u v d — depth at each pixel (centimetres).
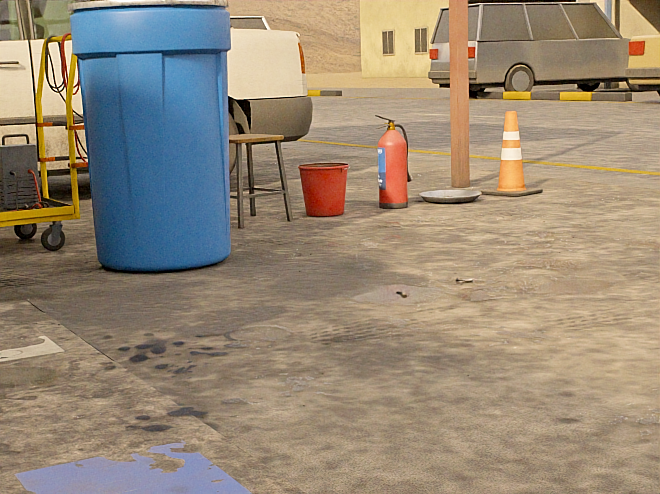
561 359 273.7
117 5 386.3
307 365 275.4
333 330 311.2
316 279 386.1
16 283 397.7
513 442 216.1
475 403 241.4
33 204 488.3
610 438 216.3
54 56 607.6
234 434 226.2
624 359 272.1
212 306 347.2
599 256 412.3
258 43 671.4
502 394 247.1
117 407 246.5
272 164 847.2
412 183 683.6
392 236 477.0
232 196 517.2
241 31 666.5
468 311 329.9
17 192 475.0
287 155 929.1
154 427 230.3
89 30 393.6
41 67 497.5
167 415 239.7
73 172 466.0
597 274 378.8
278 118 679.8
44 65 498.0
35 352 297.6
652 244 436.0
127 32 387.6
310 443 219.0
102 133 403.3
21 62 598.9
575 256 414.0
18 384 267.2
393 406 240.9
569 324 309.3
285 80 683.7
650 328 301.9
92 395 256.8
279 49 680.3
